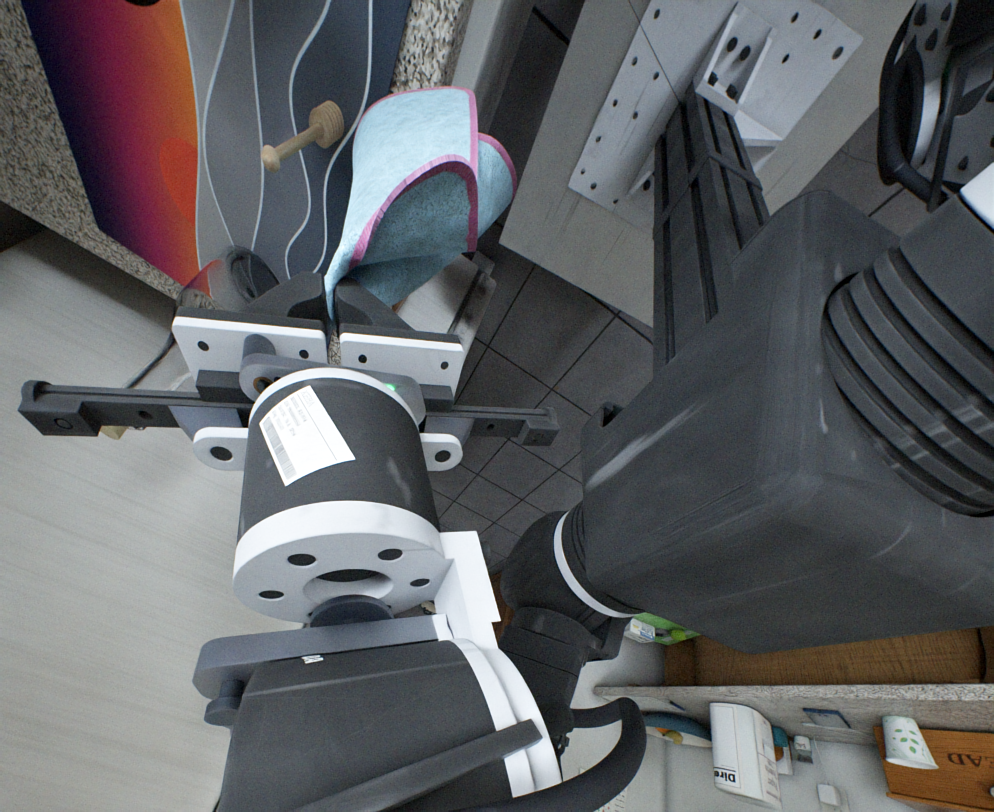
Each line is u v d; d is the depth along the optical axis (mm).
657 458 166
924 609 126
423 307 848
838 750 1206
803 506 107
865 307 111
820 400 112
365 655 71
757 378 127
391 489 79
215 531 501
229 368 109
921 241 103
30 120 353
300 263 389
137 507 473
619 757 56
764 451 114
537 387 1370
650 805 1586
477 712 58
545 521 298
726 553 132
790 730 1250
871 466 110
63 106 332
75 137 351
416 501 84
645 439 181
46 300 516
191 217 382
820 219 137
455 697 60
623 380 1250
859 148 719
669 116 482
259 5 249
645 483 167
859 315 114
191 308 101
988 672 908
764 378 125
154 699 414
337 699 58
